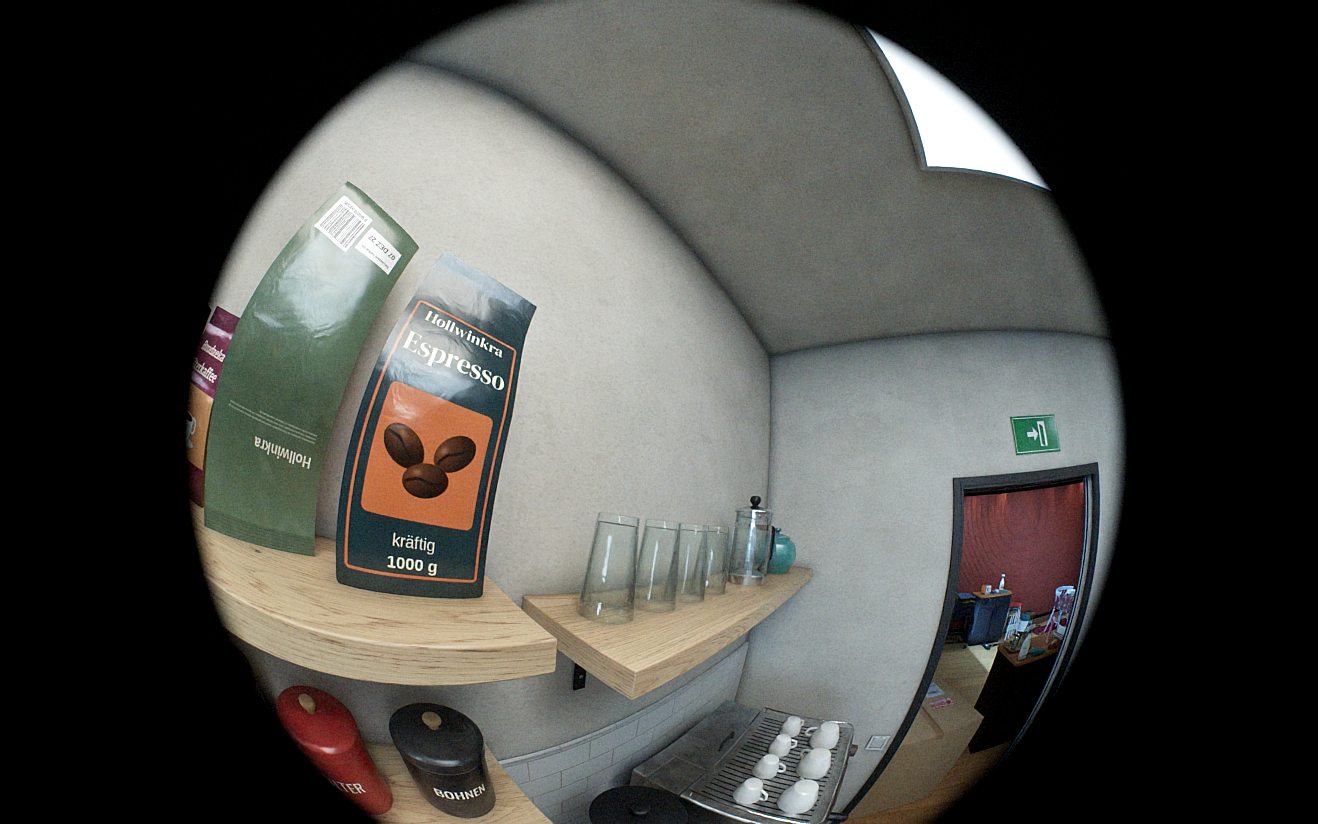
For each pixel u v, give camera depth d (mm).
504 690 283
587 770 332
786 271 779
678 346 670
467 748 124
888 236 498
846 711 601
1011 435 483
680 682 614
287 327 67
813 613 859
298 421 96
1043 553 1241
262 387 55
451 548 186
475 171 258
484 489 216
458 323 214
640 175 528
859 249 591
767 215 592
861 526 852
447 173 221
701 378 745
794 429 1127
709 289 836
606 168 490
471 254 291
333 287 102
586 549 437
